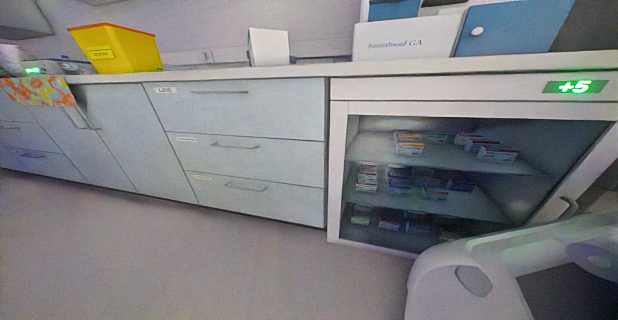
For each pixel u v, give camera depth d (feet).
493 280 0.713
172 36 3.642
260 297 1.879
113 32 2.016
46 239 2.648
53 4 3.992
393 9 1.454
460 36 1.367
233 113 1.885
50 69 3.505
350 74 1.356
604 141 1.213
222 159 2.280
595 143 1.242
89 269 2.192
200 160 2.401
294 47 3.013
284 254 2.374
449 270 0.909
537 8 1.198
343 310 1.763
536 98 1.194
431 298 1.059
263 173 2.213
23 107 2.887
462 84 1.259
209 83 1.781
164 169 2.723
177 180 2.780
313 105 1.616
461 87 1.269
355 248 2.457
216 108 1.910
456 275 0.878
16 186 4.172
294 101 1.644
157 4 3.403
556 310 0.647
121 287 1.986
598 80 1.077
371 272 2.130
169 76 1.787
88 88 2.271
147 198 3.658
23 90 2.523
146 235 2.709
